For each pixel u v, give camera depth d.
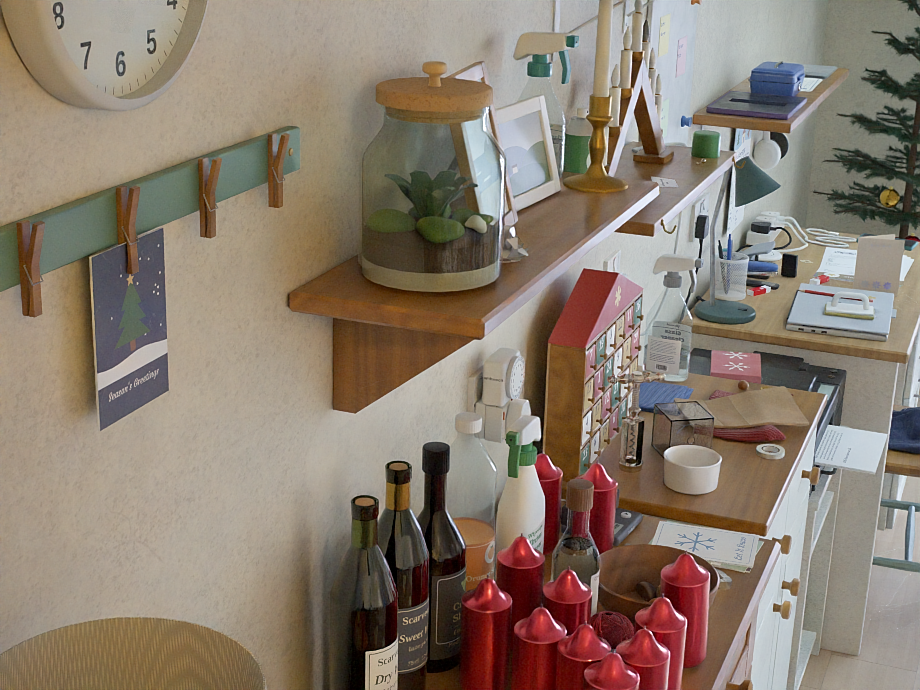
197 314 1.380
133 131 1.237
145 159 1.260
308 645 1.725
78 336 1.206
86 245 1.174
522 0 2.095
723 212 3.732
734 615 1.974
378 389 1.659
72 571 1.247
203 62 1.325
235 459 1.491
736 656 2.103
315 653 1.747
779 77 3.436
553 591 1.760
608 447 2.509
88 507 1.256
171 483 1.380
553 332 2.321
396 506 1.669
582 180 2.028
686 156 2.649
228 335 1.441
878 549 3.953
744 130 3.765
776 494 2.345
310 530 1.684
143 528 1.344
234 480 1.495
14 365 1.133
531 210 1.900
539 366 2.430
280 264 1.521
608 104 2.003
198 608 1.463
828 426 3.069
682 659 1.716
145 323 1.259
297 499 1.640
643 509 2.309
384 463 1.863
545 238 1.770
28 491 1.173
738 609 1.990
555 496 2.091
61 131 1.145
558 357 2.311
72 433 1.218
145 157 1.260
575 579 1.761
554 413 2.342
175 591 1.415
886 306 3.416
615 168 2.333
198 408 1.407
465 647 1.748
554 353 2.312
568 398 2.326
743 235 4.052
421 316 1.488
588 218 1.868
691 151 2.660
